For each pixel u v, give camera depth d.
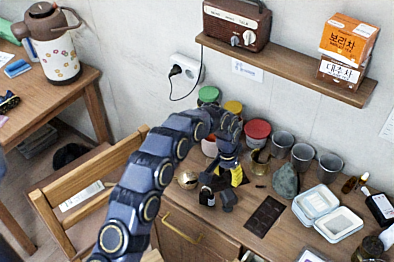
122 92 1.758
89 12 1.518
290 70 0.987
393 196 1.158
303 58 1.017
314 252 1.042
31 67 1.719
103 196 1.347
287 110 1.200
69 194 1.201
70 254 1.417
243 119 1.357
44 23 1.424
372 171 1.146
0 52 1.810
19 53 1.801
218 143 0.901
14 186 2.198
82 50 1.739
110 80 1.756
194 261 1.383
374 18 0.861
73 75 1.628
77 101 2.124
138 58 1.512
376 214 1.088
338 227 1.029
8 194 2.163
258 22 0.961
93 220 1.538
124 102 1.806
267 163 1.173
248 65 1.178
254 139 1.242
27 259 1.906
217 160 0.912
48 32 1.445
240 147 0.960
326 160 1.190
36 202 1.111
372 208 1.101
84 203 1.591
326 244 1.056
